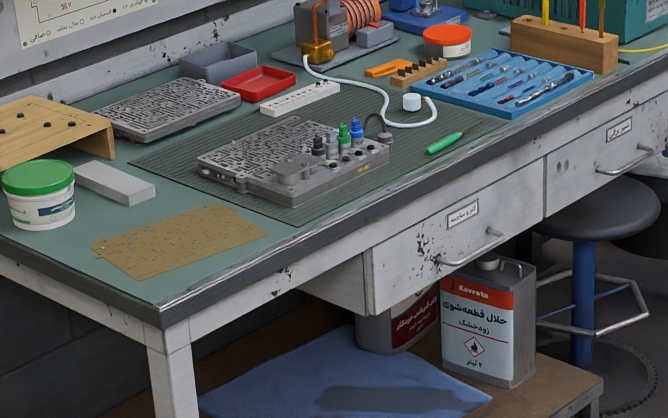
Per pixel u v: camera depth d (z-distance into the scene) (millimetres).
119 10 2711
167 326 2062
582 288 3292
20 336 2807
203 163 2396
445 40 2800
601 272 3856
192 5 2836
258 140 2456
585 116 2688
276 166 2313
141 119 2558
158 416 2171
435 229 2469
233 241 2207
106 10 2689
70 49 2660
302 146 2428
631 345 3537
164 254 2183
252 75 2775
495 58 2789
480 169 2504
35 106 2533
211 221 2269
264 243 2198
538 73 2728
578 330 3218
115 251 2197
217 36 2931
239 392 3040
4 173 2280
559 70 2727
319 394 3019
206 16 2912
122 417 2981
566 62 2765
